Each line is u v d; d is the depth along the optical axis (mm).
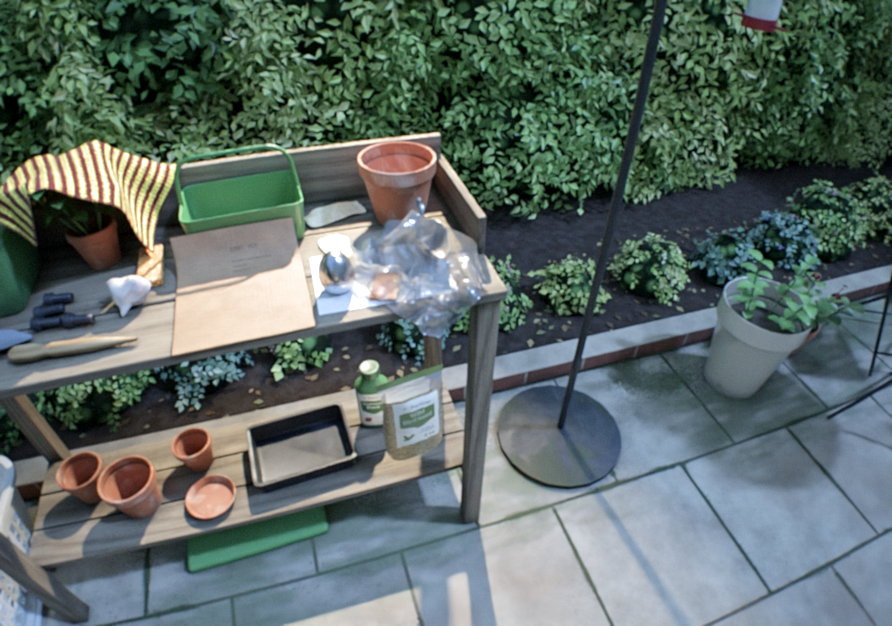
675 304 2145
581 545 1423
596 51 2392
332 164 1076
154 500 1181
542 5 1986
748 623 1257
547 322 2036
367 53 1966
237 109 2228
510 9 1925
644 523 1474
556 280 2058
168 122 2085
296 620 1253
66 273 918
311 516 1431
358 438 1388
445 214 1099
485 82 2219
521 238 2490
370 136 2163
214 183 1012
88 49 1659
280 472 1299
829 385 1887
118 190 825
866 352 2027
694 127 2582
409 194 989
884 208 2525
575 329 2014
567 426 1673
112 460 1304
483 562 1383
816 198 2375
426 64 2180
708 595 1316
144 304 857
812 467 1615
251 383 1767
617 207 1131
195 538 1365
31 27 1553
